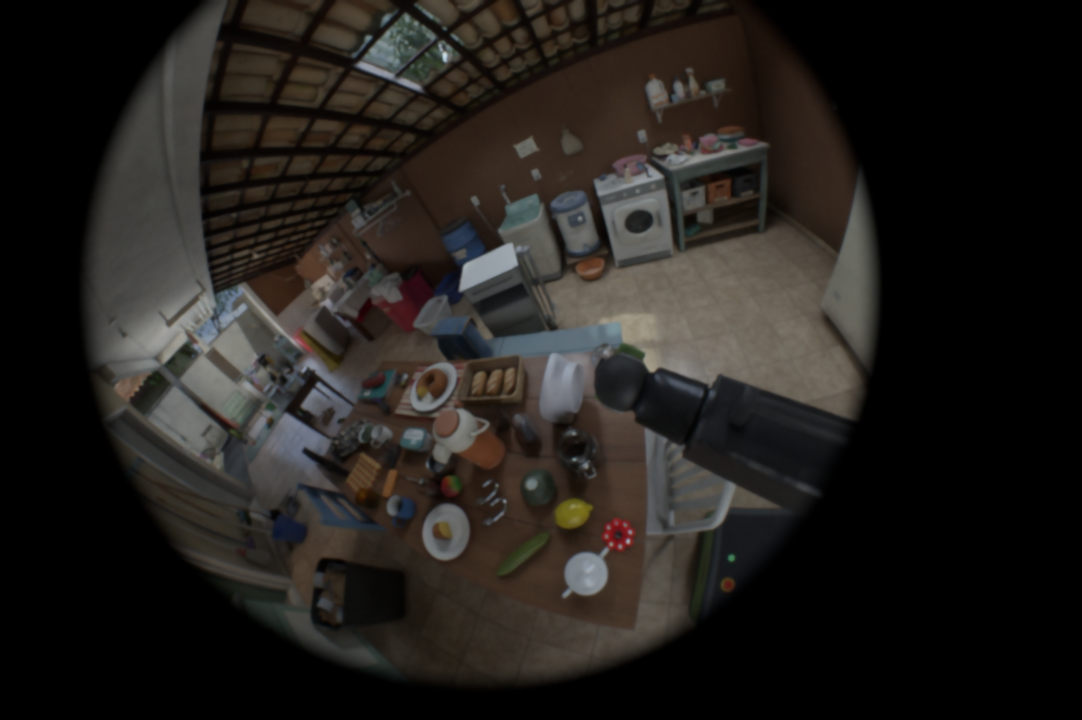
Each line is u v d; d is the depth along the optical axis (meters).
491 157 2.462
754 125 1.211
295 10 0.558
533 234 2.326
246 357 4.966
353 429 1.085
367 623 0.494
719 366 1.033
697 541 0.501
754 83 0.980
